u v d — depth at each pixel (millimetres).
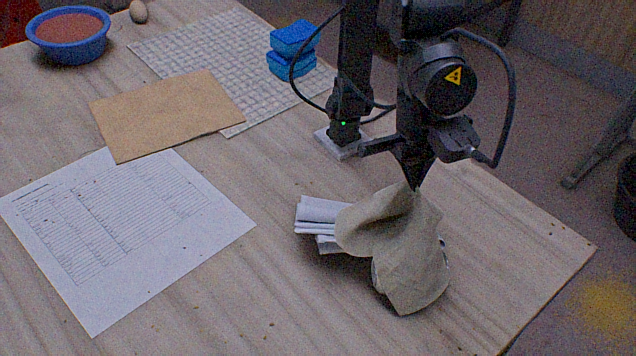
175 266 841
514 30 2952
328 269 853
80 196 934
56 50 1152
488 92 2649
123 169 986
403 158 661
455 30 557
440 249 744
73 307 782
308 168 1014
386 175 1011
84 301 790
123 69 1210
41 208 910
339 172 1011
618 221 2046
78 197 932
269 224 912
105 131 1052
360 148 655
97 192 943
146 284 815
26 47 1252
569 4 2651
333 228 812
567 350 1683
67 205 918
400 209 755
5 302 783
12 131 1045
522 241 914
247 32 1342
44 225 885
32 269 825
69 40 1165
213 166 1005
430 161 697
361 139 1058
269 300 808
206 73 1201
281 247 879
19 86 1146
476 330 790
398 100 649
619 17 2499
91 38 1158
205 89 1158
